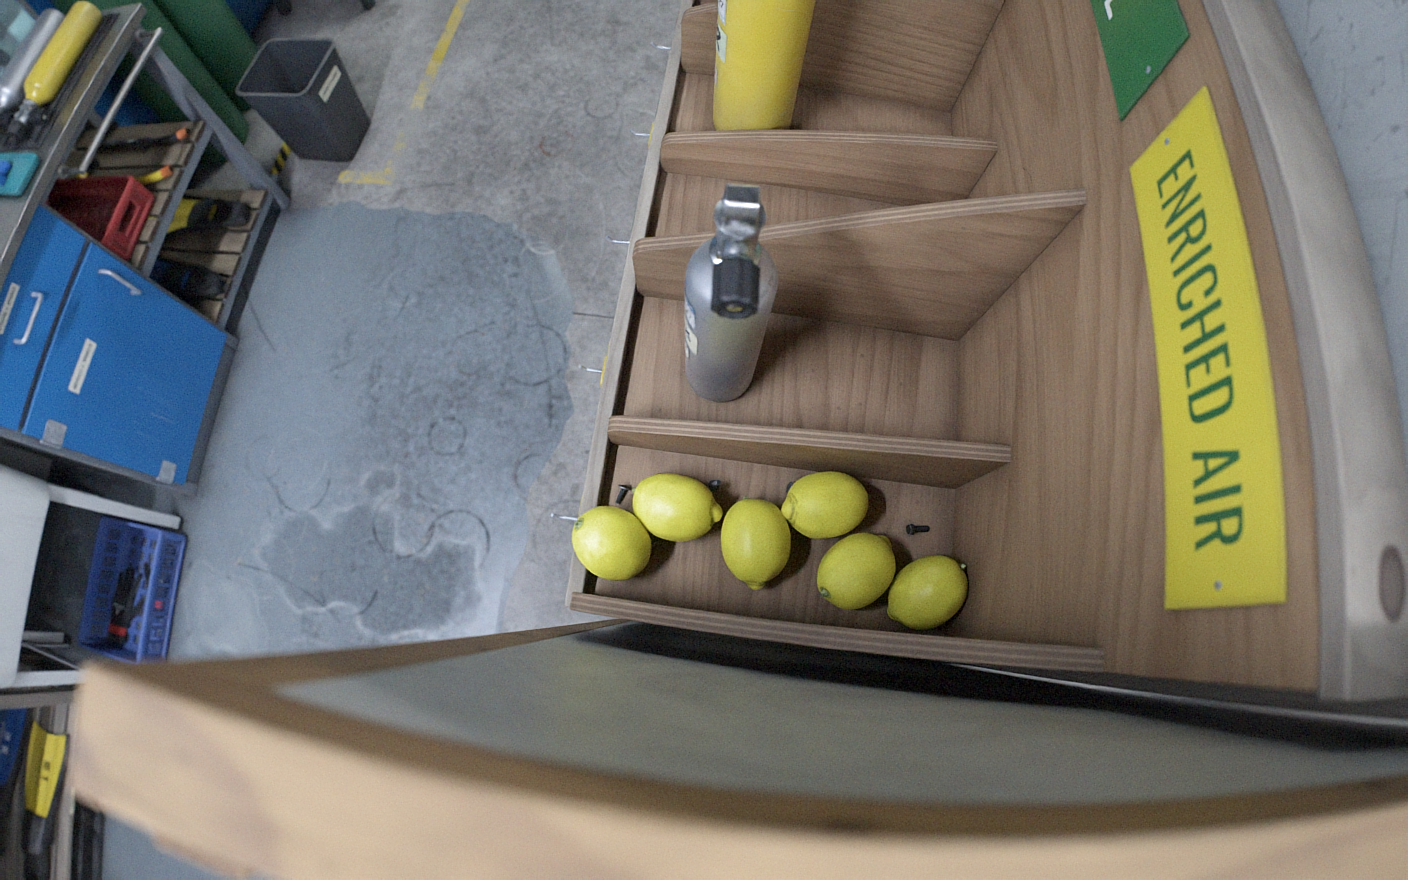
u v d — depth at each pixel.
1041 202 0.532
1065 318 0.542
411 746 0.150
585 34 2.187
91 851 1.431
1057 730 0.311
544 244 1.952
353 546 1.711
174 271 1.713
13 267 1.006
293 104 1.723
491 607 1.676
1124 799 0.164
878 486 0.771
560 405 1.821
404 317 1.887
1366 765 0.180
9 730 1.358
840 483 0.704
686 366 0.761
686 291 0.581
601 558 0.672
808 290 0.755
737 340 0.608
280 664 0.209
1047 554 0.525
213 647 1.624
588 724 0.223
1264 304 0.299
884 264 0.674
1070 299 0.535
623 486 0.757
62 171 1.087
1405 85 0.228
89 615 1.534
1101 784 0.184
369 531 1.722
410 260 1.937
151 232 1.416
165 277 1.717
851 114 0.913
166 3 1.573
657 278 0.779
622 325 0.797
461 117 2.086
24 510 1.119
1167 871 0.124
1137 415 0.420
